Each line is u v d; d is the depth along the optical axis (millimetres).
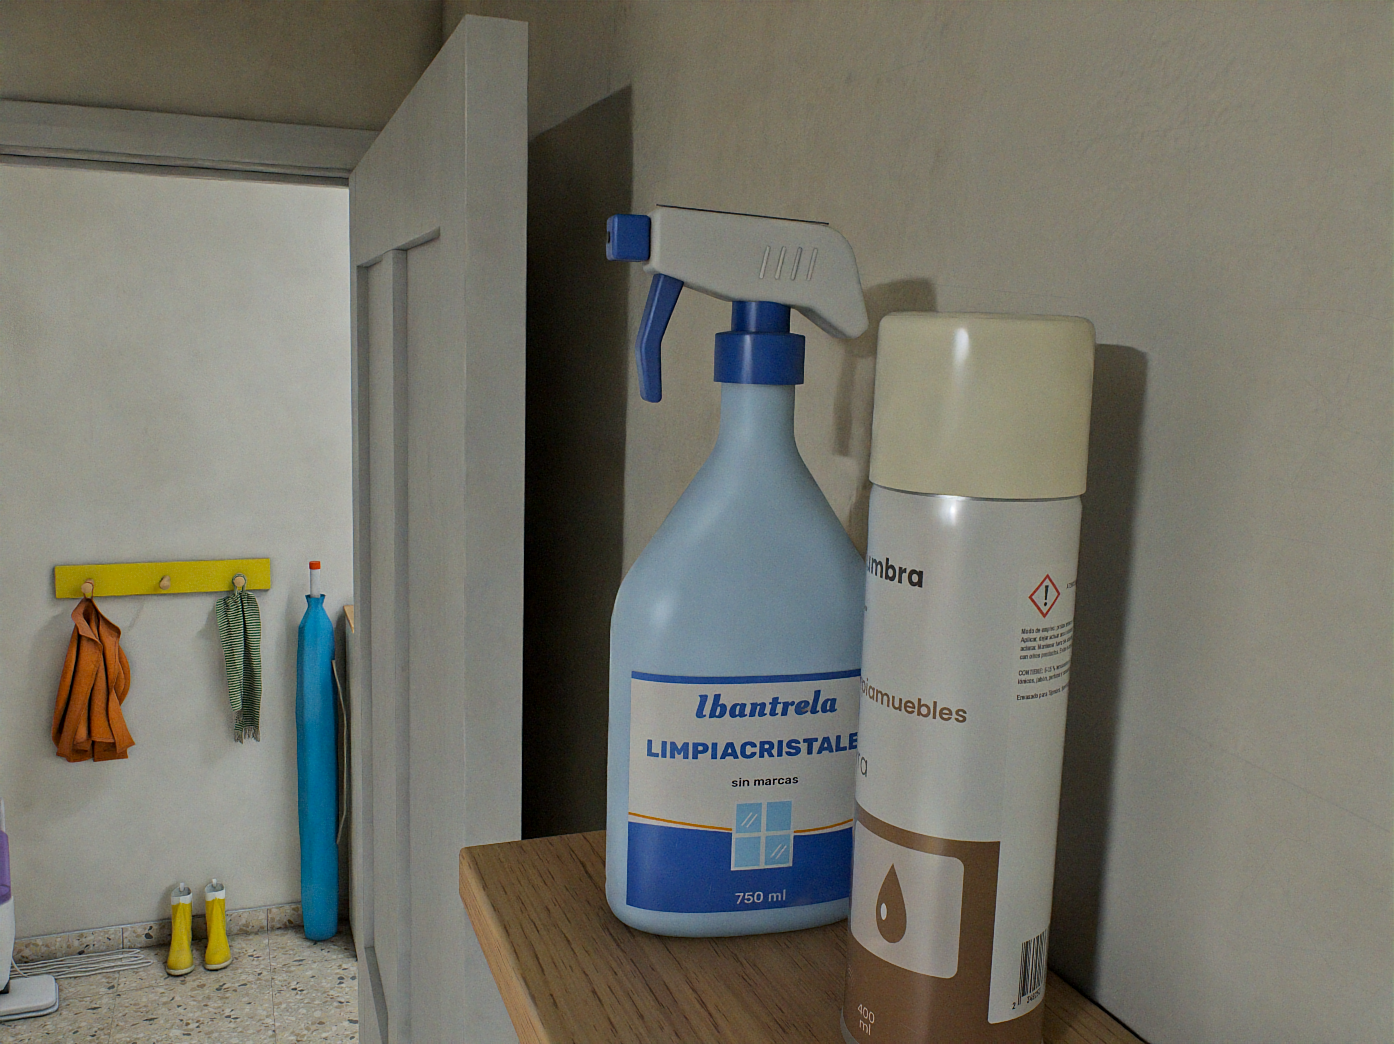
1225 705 371
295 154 1563
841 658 456
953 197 502
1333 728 335
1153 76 393
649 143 853
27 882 3455
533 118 1164
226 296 3414
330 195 3472
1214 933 378
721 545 446
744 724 448
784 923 465
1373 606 322
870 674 377
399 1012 1262
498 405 788
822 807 462
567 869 519
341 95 1584
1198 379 378
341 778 3730
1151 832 403
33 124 1454
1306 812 344
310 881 3607
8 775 3397
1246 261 359
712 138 744
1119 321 411
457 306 797
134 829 3537
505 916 476
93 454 3353
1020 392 341
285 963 3519
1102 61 415
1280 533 350
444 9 1598
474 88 754
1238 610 365
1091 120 421
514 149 767
